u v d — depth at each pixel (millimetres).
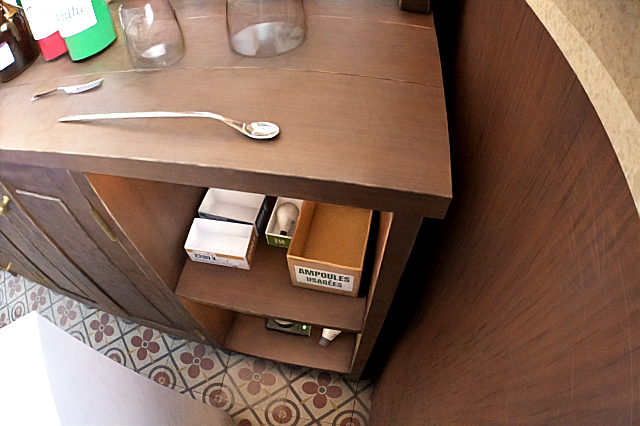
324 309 646
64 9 339
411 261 736
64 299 1162
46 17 374
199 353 1078
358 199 287
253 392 1011
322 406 987
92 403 293
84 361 331
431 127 309
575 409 109
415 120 314
